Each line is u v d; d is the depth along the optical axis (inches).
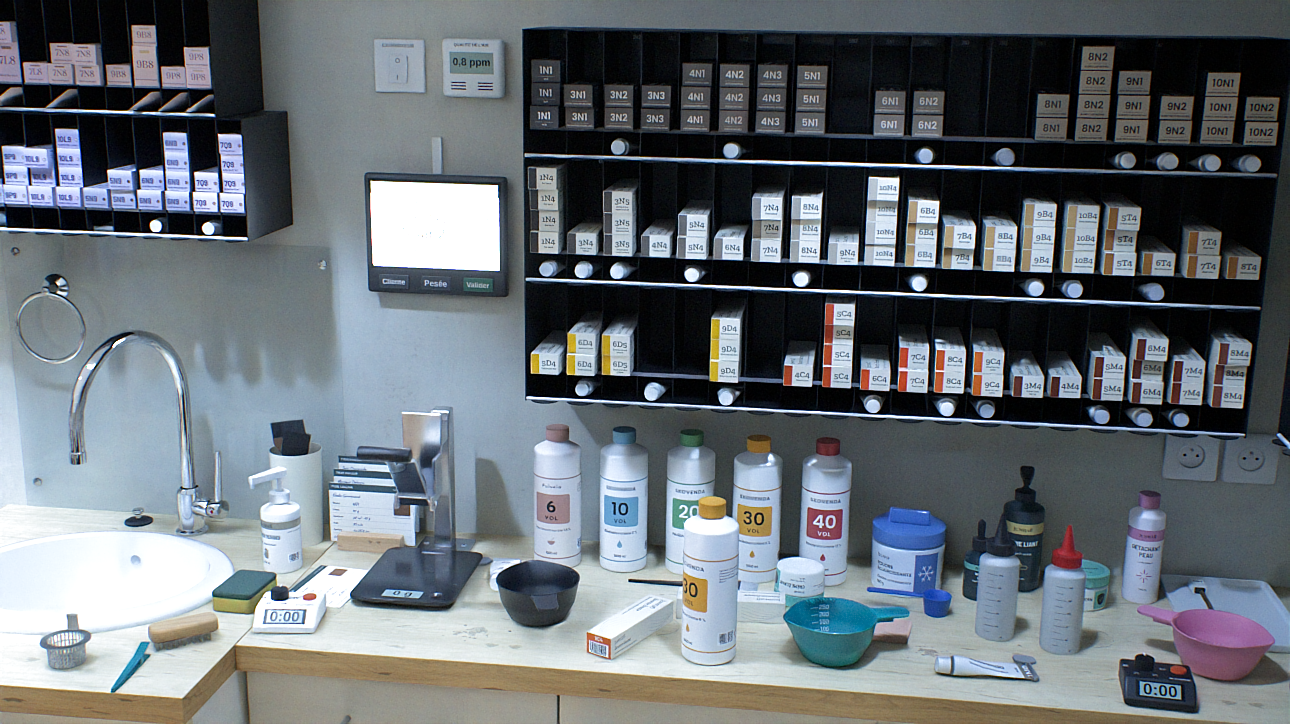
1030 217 83.23
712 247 87.41
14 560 94.89
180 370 96.54
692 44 90.18
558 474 92.51
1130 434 92.45
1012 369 86.68
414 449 90.96
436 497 90.20
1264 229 82.36
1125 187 88.13
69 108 91.73
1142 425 85.23
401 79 92.67
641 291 89.87
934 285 87.10
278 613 84.59
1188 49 83.41
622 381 94.30
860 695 78.29
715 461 96.75
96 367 89.31
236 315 98.96
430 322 97.15
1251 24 85.59
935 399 89.81
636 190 87.45
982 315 91.78
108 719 77.58
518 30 91.58
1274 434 91.20
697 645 80.83
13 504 104.90
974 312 91.81
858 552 96.91
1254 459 91.59
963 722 77.84
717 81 85.40
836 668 81.00
